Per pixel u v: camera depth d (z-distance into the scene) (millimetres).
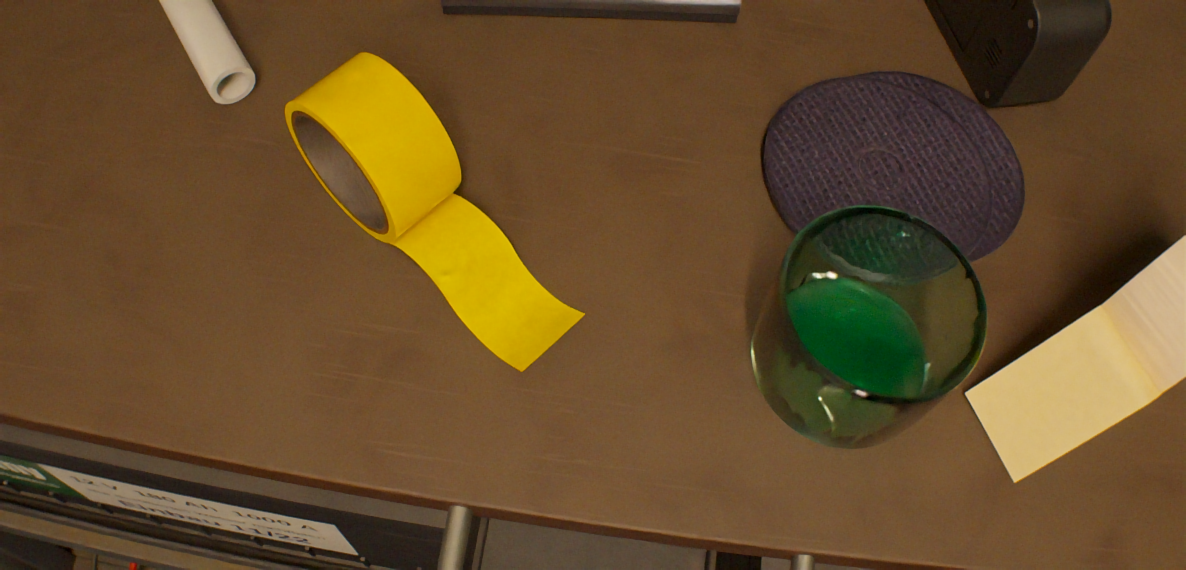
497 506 365
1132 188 462
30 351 379
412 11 482
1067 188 458
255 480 527
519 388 388
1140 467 388
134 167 426
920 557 365
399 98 365
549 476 372
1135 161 471
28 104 440
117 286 397
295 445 370
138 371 379
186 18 441
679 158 448
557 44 477
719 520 368
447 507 372
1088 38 426
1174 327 344
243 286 401
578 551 730
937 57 493
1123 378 355
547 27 482
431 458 372
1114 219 451
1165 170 470
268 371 384
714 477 376
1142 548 370
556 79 466
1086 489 382
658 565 728
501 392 387
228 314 395
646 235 427
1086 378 364
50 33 463
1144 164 470
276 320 395
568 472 373
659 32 486
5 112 437
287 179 429
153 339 386
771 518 369
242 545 698
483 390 387
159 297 396
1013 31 437
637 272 418
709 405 390
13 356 377
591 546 732
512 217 427
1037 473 384
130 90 448
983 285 427
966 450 388
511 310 403
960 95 469
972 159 448
